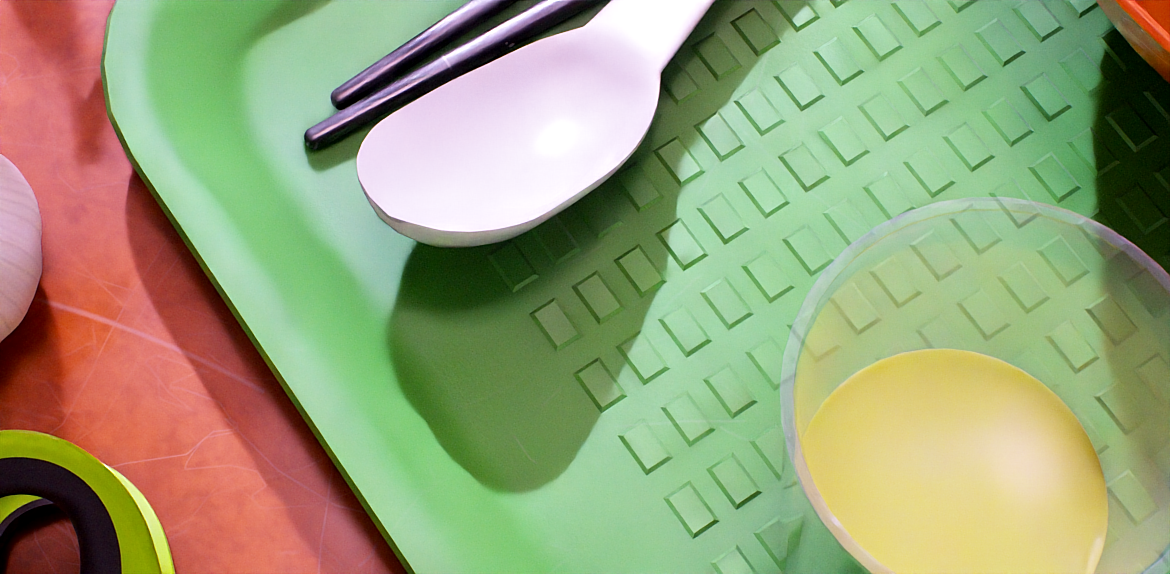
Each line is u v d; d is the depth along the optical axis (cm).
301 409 45.4
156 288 48.8
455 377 47.5
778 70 50.3
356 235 48.7
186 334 48.4
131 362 48.1
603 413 47.2
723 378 47.5
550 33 50.6
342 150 49.4
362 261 48.4
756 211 49.0
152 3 48.7
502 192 48.1
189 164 47.3
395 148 47.5
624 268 48.4
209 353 48.2
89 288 48.7
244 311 46.0
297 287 46.8
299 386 45.4
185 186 47.1
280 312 46.1
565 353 47.7
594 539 46.2
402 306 48.0
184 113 48.3
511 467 46.7
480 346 47.7
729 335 47.9
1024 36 50.7
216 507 46.9
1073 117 50.0
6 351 48.2
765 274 48.4
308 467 47.3
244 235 46.8
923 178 49.3
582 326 47.9
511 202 47.7
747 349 47.8
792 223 48.9
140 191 49.6
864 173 49.4
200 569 46.4
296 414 47.7
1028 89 50.1
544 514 46.3
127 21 48.5
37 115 50.3
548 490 46.5
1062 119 49.9
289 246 47.7
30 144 50.0
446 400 47.2
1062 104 50.0
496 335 47.8
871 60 50.4
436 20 50.7
